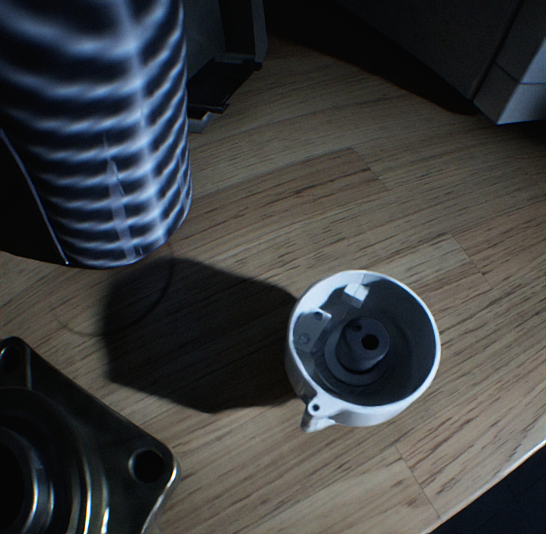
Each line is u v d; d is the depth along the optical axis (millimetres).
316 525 202
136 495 176
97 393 200
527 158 305
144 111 139
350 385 196
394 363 203
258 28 241
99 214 174
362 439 217
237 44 254
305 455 210
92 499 158
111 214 178
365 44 324
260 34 250
